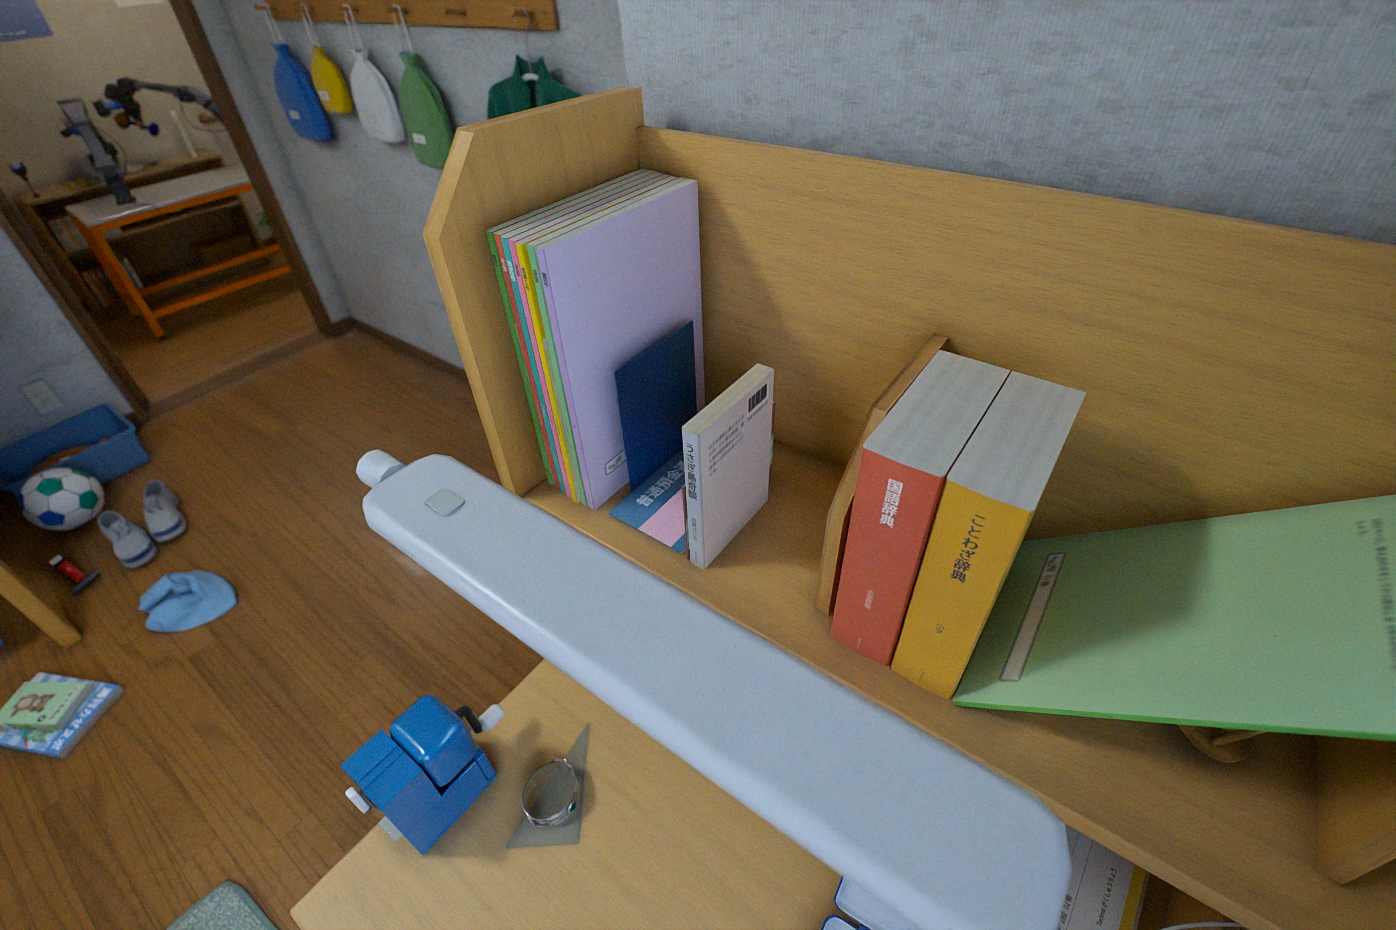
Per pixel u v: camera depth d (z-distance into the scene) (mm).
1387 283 328
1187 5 346
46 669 1637
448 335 2547
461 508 389
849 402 590
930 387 409
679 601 330
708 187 554
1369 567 341
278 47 2050
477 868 623
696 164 549
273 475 2227
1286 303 359
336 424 2454
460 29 1612
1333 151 342
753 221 546
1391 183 335
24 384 2170
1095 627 420
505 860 628
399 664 1627
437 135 1788
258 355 2894
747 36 504
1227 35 343
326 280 2894
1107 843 379
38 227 2966
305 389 2656
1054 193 400
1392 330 337
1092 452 476
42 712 1489
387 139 1944
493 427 565
